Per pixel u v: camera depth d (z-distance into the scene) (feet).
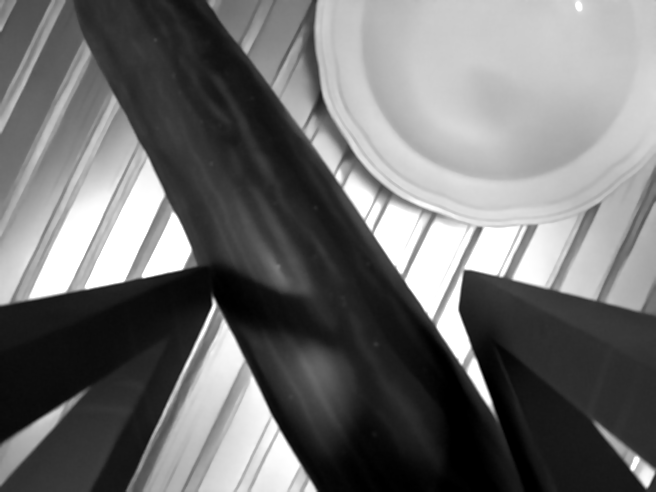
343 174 1.182
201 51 0.353
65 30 1.152
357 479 0.256
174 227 1.145
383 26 1.068
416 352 0.269
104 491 0.218
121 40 0.386
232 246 0.307
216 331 1.181
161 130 0.355
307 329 0.273
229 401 1.179
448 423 0.253
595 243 1.136
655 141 0.984
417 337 0.278
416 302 0.306
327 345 0.267
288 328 0.279
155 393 0.262
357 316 0.270
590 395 0.177
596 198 0.979
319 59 0.990
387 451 0.249
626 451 1.170
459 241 1.139
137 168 1.187
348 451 0.257
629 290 1.134
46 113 1.151
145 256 1.185
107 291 0.241
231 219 0.308
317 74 1.146
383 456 0.249
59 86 1.151
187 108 0.338
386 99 1.054
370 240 0.313
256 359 0.300
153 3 0.373
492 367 0.271
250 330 0.300
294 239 0.288
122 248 1.146
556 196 0.994
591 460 0.215
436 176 1.005
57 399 0.182
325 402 0.265
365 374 0.258
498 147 1.096
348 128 0.991
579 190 0.992
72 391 0.191
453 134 1.104
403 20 1.099
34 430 1.143
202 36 0.362
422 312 0.303
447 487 0.243
